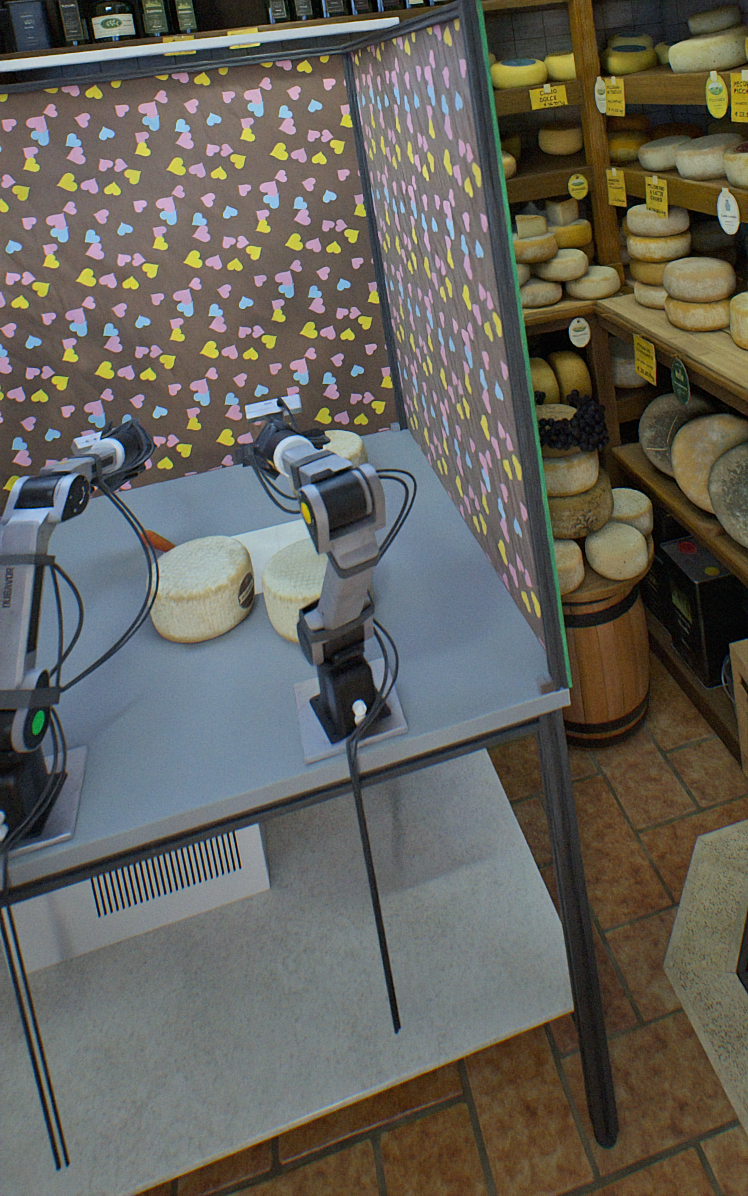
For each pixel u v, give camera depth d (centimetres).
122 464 133.6
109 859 100.4
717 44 180.5
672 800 175.6
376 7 215.7
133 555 159.5
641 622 191.9
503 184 103.9
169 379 187.3
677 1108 125.0
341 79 191.2
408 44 136.7
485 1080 131.4
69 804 102.6
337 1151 125.2
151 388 186.5
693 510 188.4
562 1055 133.6
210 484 184.7
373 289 197.3
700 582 191.7
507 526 128.3
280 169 189.5
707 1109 124.4
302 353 194.3
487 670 117.5
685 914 152.5
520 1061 133.4
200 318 187.9
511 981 126.2
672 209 200.6
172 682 123.2
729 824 168.7
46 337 180.1
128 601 144.8
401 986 127.4
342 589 99.1
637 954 146.8
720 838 166.0
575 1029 136.7
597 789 180.5
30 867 96.5
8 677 102.7
